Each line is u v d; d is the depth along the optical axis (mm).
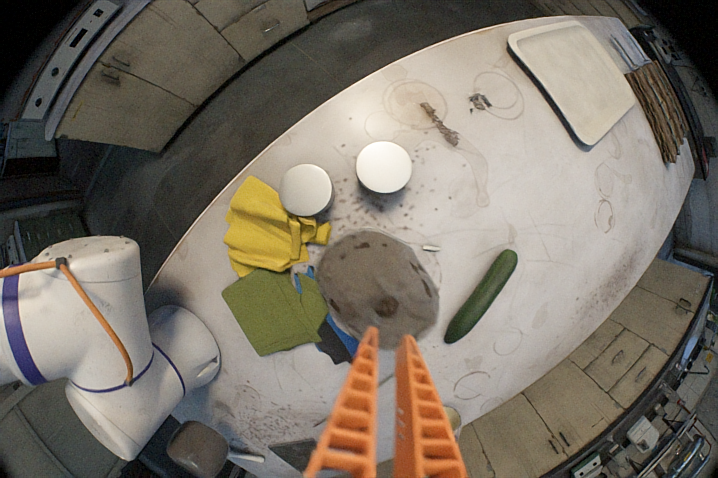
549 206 331
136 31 224
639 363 692
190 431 345
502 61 250
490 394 454
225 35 565
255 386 455
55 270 108
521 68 250
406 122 303
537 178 317
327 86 991
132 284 206
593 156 290
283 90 994
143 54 357
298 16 674
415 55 262
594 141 262
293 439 509
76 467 413
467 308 360
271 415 482
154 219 1213
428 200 339
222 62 729
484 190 330
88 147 981
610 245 343
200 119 1026
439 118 298
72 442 507
